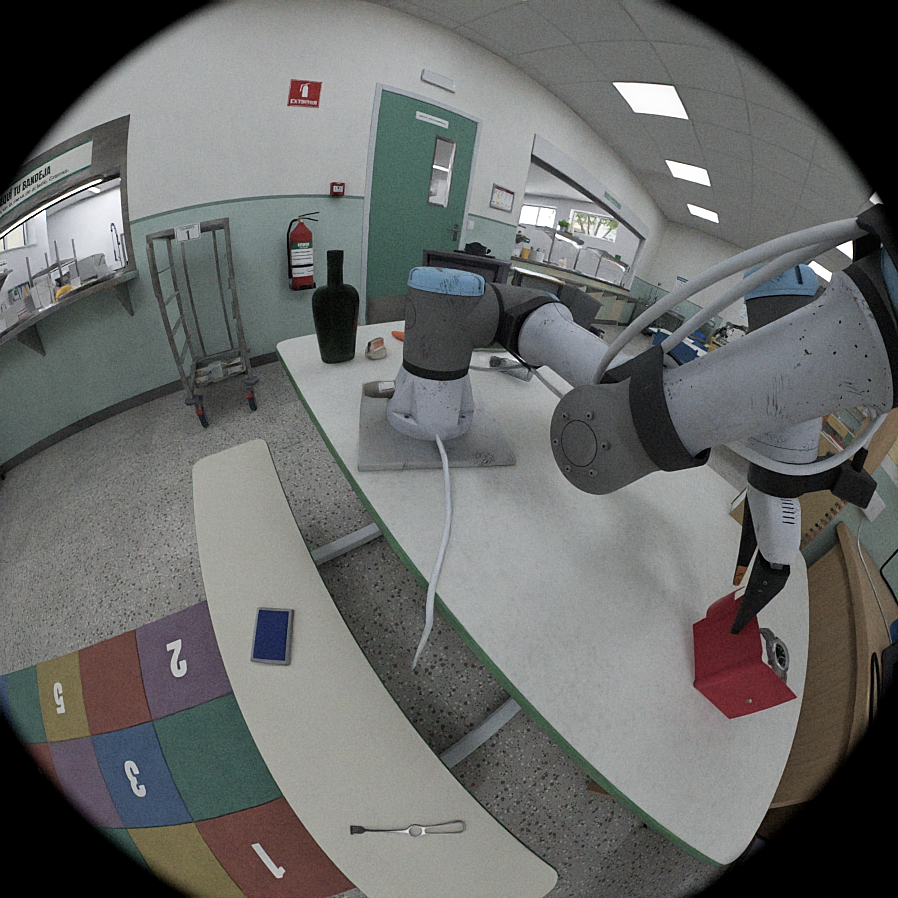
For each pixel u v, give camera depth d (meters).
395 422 0.385
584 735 0.150
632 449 0.143
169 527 0.845
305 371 0.517
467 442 0.390
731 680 0.133
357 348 0.621
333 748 0.276
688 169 1.739
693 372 0.108
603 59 0.656
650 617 0.230
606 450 0.155
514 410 0.494
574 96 1.326
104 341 1.001
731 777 0.078
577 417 0.170
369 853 0.154
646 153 1.905
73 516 0.703
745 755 0.089
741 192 1.463
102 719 0.263
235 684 0.310
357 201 1.539
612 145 2.084
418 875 0.131
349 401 0.453
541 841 0.302
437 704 0.614
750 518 0.182
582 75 0.956
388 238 1.867
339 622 0.433
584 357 0.259
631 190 2.907
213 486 0.595
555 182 4.560
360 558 0.932
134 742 0.276
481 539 0.292
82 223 1.806
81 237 1.973
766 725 0.104
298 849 0.233
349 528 1.015
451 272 0.285
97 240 2.317
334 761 0.261
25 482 0.666
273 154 1.013
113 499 0.847
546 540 0.299
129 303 0.992
